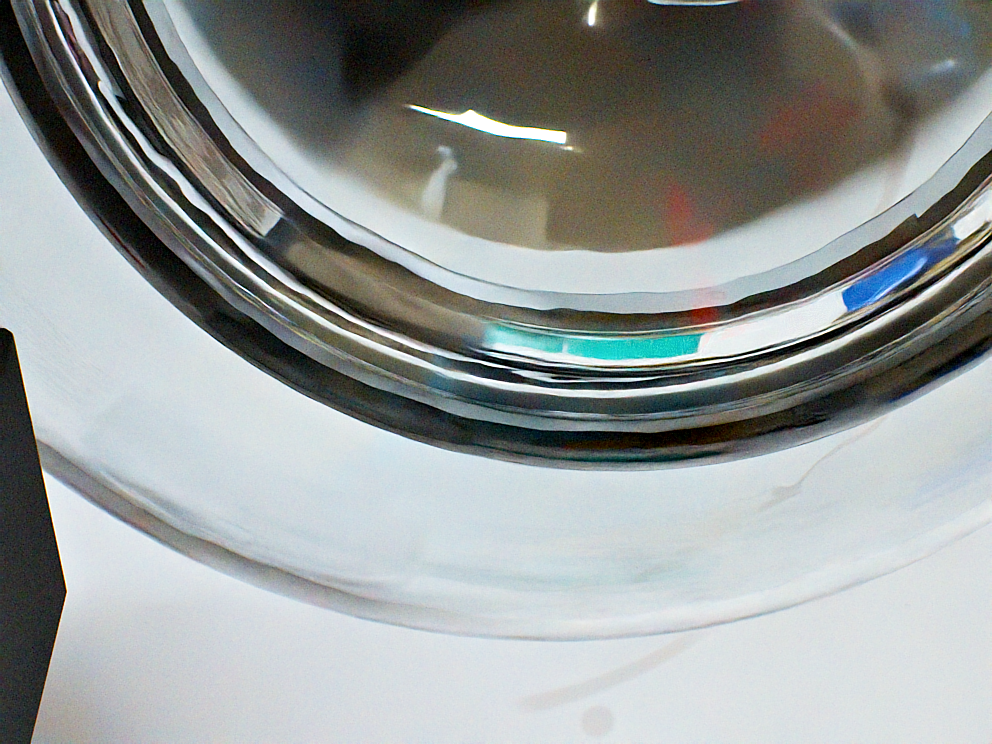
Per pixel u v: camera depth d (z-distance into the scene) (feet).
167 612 0.810
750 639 0.825
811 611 0.825
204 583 0.809
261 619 0.812
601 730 0.828
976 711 0.836
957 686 0.833
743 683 0.828
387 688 0.820
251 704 0.818
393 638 0.817
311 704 0.819
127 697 0.815
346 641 0.816
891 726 0.835
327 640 0.815
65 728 0.815
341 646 0.816
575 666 0.823
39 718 0.814
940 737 0.837
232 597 0.810
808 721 0.832
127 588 0.807
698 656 0.825
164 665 0.813
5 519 0.342
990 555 0.825
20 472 0.352
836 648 0.828
